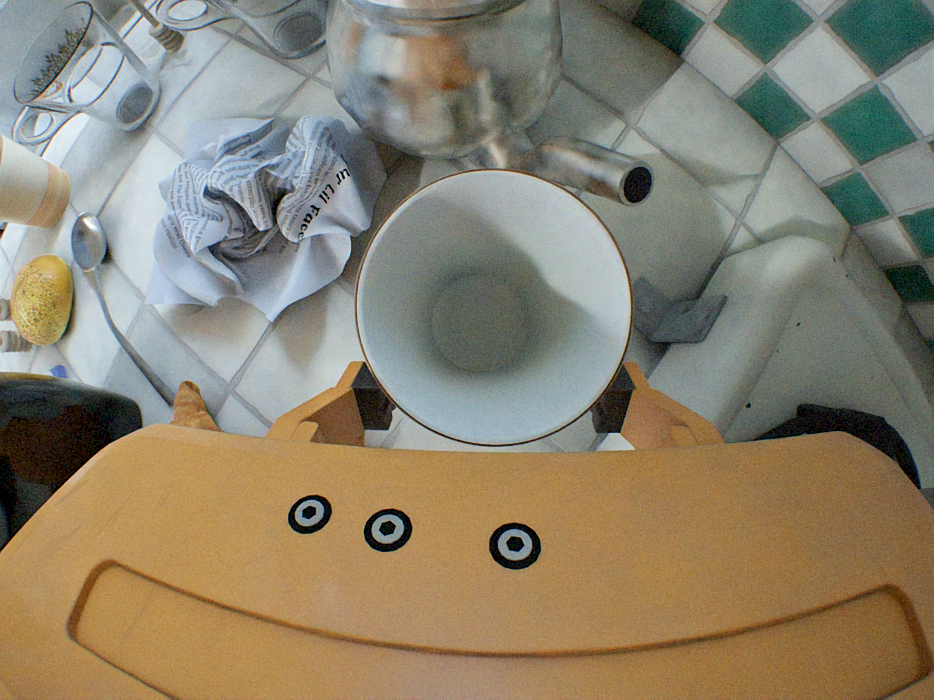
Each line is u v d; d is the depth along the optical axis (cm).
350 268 20.3
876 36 9.2
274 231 18.9
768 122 19.1
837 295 12.6
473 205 11.1
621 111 20.1
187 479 6.2
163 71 20.8
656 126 20.1
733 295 14.6
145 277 20.5
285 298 17.3
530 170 12.4
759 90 17.6
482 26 10.2
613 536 5.0
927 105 9.3
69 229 20.8
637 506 5.4
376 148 20.2
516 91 12.9
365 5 9.2
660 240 20.0
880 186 15.2
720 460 6.0
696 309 16.6
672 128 20.1
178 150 20.6
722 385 12.5
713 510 5.1
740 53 16.4
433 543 5.2
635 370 10.4
